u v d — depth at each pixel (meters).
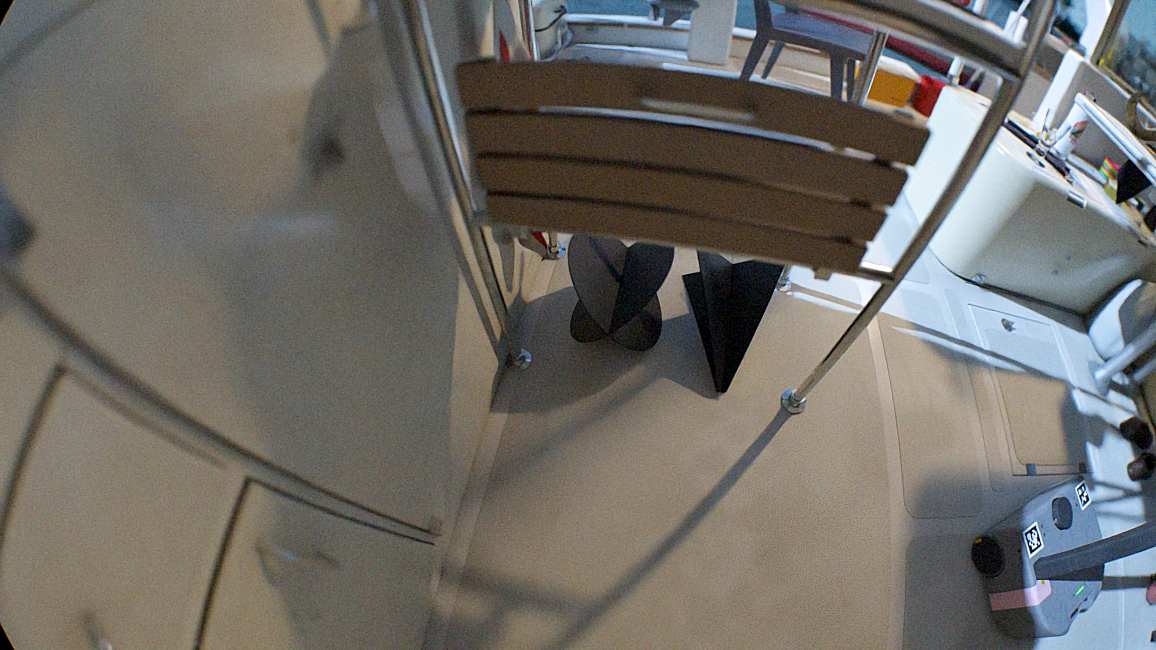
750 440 0.804
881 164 0.346
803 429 0.809
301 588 0.296
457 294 0.605
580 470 0.783
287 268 0.278
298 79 0.238
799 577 0.639
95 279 0.120
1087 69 0.587
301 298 0.299
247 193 0.223
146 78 0.120
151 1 0.100
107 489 0.124
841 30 1.219
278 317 0.275
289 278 0.282
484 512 0.736
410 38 0.350
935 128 1.033
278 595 0.264
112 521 0.123
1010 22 1.162
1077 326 0.916
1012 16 1.130
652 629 0.608
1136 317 0.651
